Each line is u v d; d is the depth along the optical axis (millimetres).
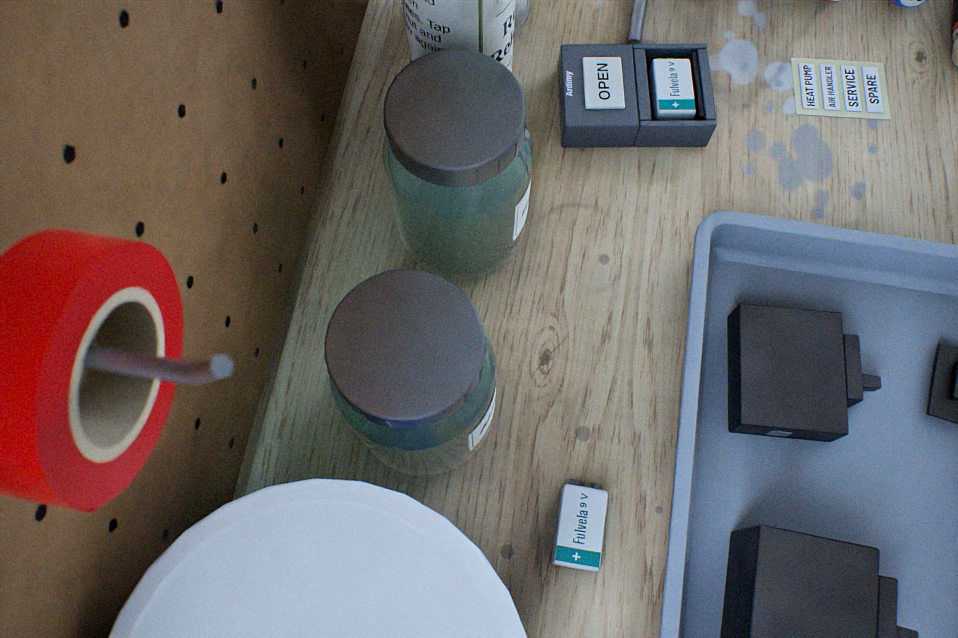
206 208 330
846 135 528
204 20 301
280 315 451
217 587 279
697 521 438
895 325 477
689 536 434
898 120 531
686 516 409
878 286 485
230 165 347
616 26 560
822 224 505
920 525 436
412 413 331
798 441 453
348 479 452
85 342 160
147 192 279
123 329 193
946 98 537
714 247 490
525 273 495
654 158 523
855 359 445
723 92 540
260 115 373
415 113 382
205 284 341
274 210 413
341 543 283
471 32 420
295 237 456
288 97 407
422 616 275
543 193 514
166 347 198
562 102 513
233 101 340
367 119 535
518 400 467
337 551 283
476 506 446
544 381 471
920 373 466
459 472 452
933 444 451
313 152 464
